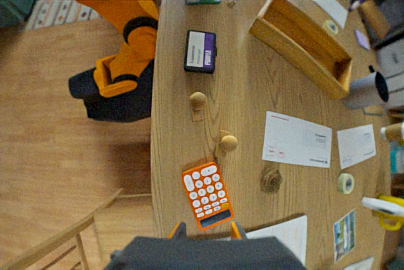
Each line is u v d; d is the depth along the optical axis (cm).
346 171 33.2
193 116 27.0
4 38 85.6
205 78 29.8
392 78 129.0
